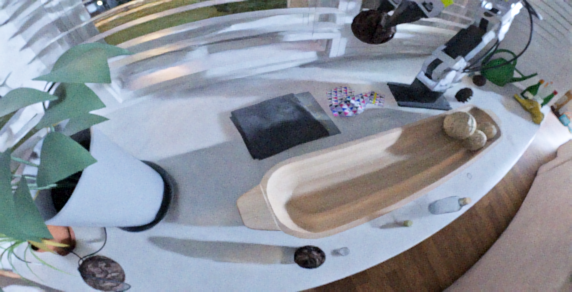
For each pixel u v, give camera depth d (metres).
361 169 0.362
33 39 0.159
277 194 0.313
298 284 0.236
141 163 0.287
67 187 0.169
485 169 0.356
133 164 0.247
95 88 0.392
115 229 0.276
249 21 0.428
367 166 0.366
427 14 0.175
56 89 0.104
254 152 0.395
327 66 0.607
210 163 0.387
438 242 0.688
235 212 0.323
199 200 0.335
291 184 0.342
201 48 0.378
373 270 0.641
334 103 0.475
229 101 0.501
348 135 0.430
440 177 0.299
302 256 0.231
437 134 0.414
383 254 0.263
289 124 0.435
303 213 0.310
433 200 0.323
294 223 0.273
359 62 0.631
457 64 0.334
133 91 0.487
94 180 0.151
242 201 0.277
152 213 0.275
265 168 0.381
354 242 0.284
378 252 0.267
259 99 0.504
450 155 0.375
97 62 0.090
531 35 0.141
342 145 0.341
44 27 0.159
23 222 0.053
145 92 0.511
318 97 0.508
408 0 0.176
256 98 0.507
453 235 0.698
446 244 0.672
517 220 0.566
